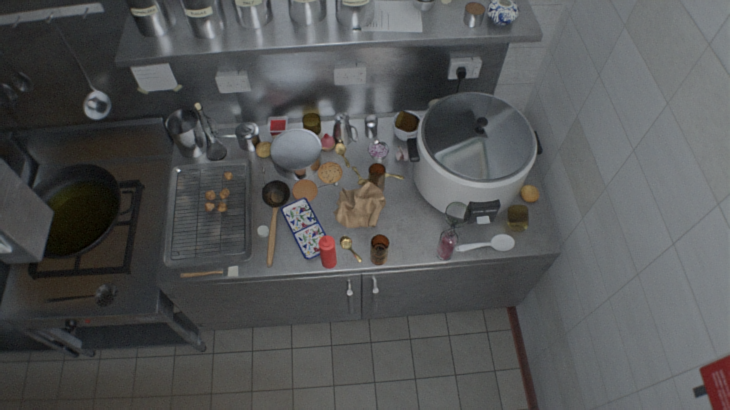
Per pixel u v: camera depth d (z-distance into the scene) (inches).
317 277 71.35
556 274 77.36
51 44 65.14
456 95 72.30
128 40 57.63
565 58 68.65
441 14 59.62
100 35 64.95
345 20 57.42
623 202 56.85
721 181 40.56
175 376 94.34
